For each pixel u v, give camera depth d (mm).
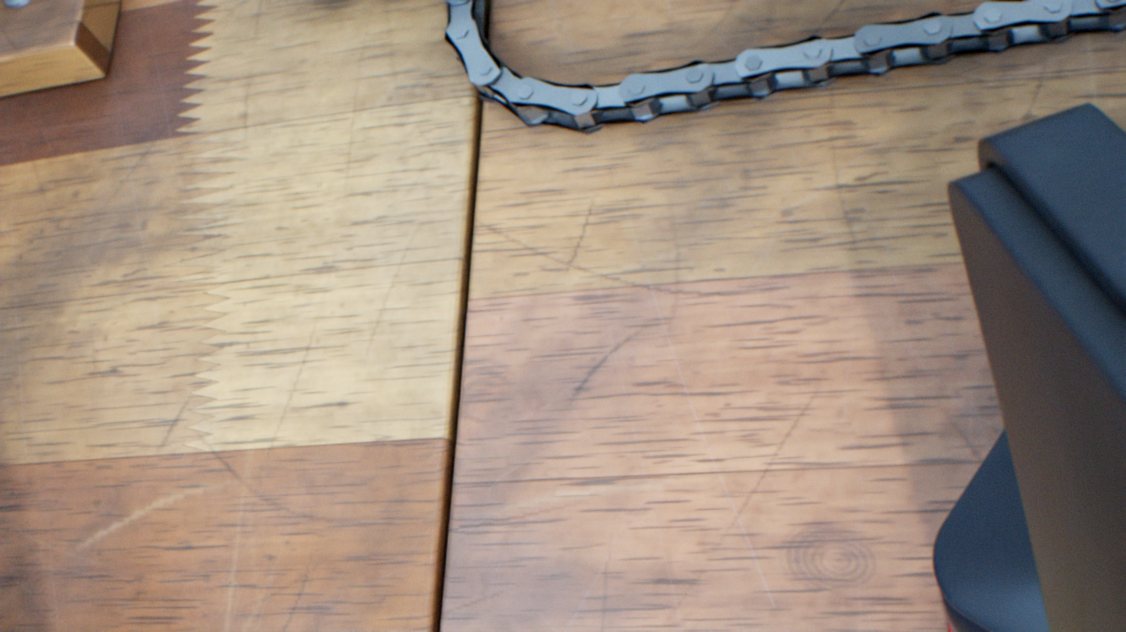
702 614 325
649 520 335
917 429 318
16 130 438
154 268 405
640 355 346
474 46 376
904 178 333
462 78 385
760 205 345
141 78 425
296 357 381
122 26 434
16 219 428
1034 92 326
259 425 379
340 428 370
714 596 325
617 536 337
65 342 409
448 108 384
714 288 344
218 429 383
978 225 68
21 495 401
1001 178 69
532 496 347
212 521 377
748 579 323
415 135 385
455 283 370
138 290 405
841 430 324
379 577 356
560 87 363
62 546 392
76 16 417
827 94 346
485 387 359
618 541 337
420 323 370
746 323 339
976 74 333
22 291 420
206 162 408
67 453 399
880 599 311
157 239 407
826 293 333
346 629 356
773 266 340
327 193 391
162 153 415
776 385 332
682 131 357
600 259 356
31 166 432
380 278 378
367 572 358
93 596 384
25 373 412
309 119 399
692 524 331
